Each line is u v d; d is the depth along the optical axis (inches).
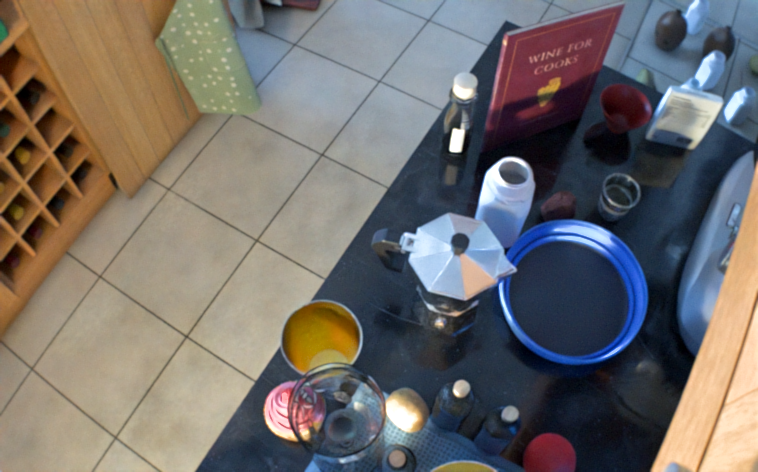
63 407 63.06
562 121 34.89
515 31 26.58
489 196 28.60
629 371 28.81
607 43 29.93
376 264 31.32
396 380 28.76
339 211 73.71
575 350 29.20
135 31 61.03
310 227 72.80
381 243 26.18
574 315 29.88
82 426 62.22
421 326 29.91
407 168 33.77
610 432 27.53
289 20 87.51
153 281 69.78
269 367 29.00
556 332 29.56
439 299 26.12
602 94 33.81
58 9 50.31
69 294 68.97
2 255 59.31
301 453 27.25
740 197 30.85
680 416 12.39
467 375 28.85
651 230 32.16
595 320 29.80
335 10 88.36
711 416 10.61
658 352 29.20
